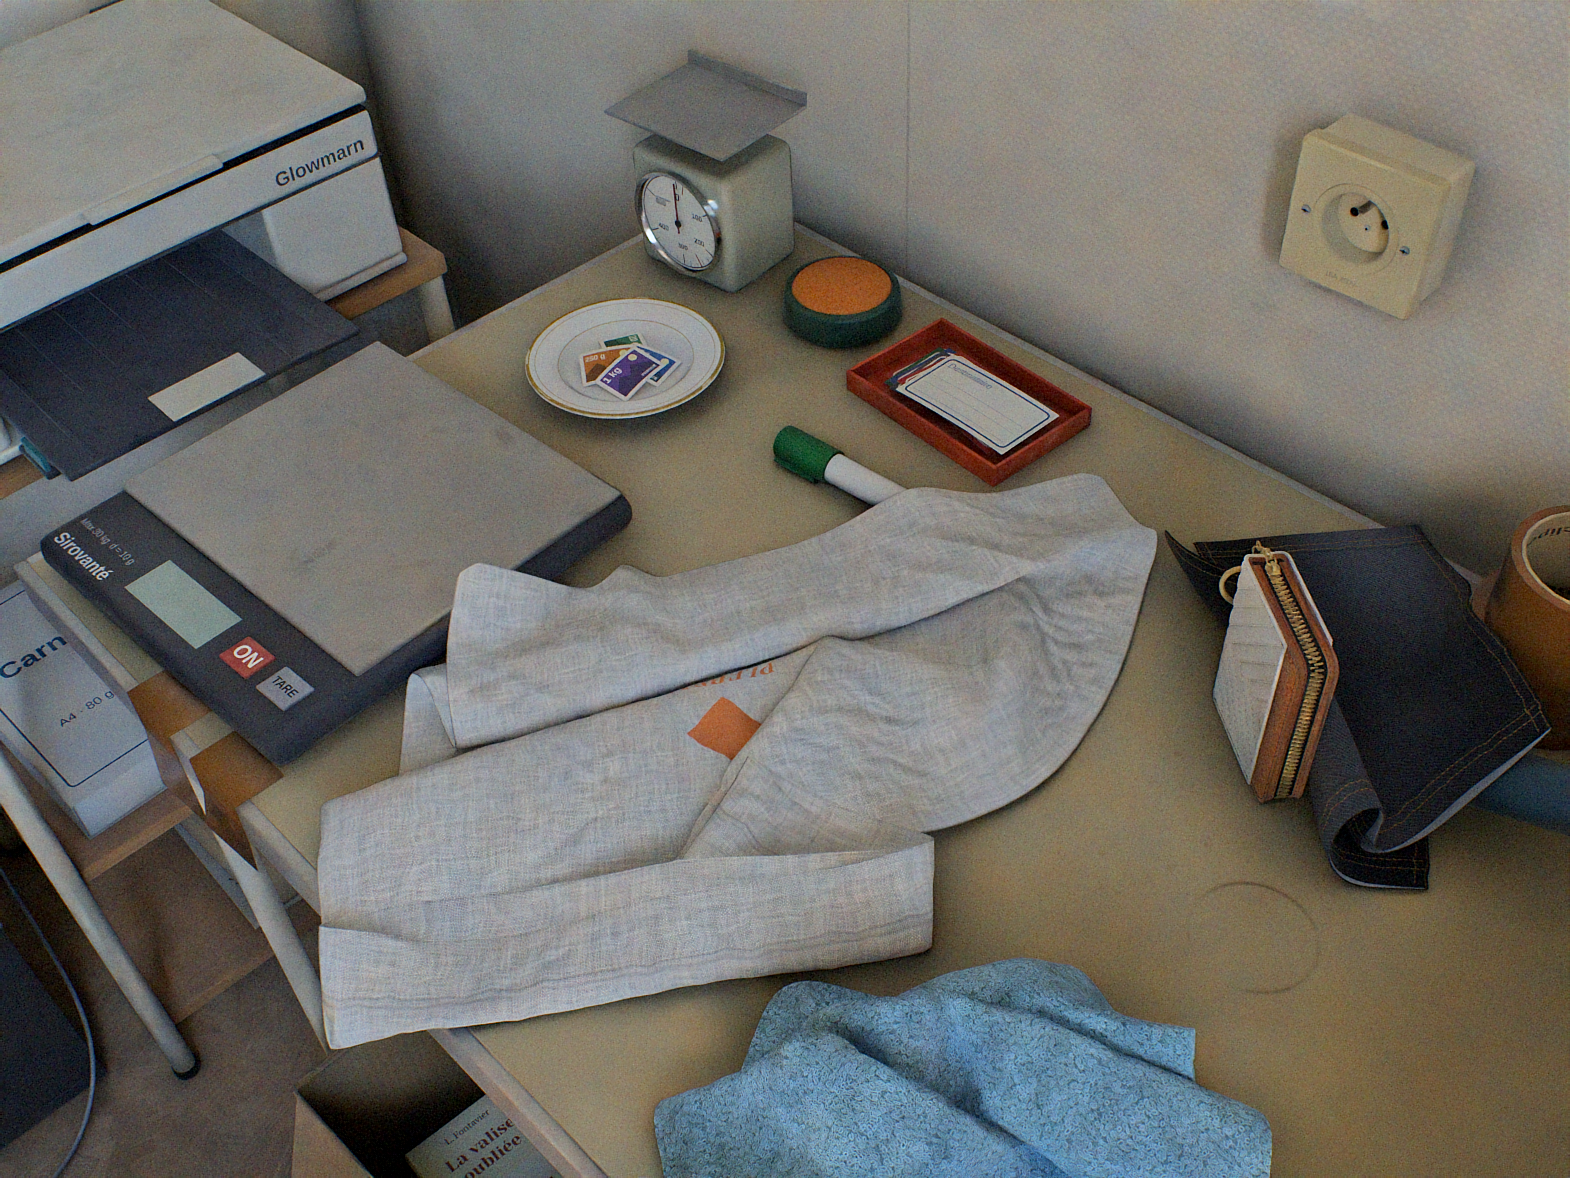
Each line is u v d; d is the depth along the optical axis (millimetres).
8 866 1734
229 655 863
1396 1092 697
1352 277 859
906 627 903
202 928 1582
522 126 1483
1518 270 830
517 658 868
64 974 1501
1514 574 788
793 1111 639
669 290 1154
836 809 795
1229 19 876
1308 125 876
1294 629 755
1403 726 820
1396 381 925
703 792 807
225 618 886
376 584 896
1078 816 809
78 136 1110
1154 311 1032
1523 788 753
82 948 1657
